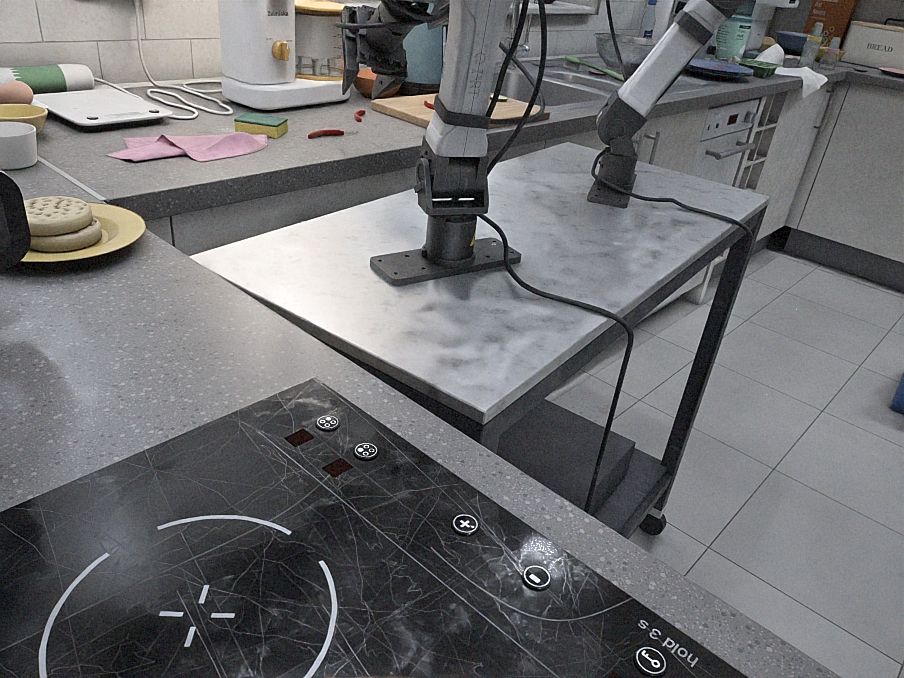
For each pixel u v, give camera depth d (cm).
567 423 159.7
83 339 62.5
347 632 38.8
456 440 55.5
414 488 49.4
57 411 53.5
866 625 159.0
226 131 125.1
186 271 76.1
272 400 56.6
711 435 216.9
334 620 39.4
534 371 70.5
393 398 59.6
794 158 322.3
